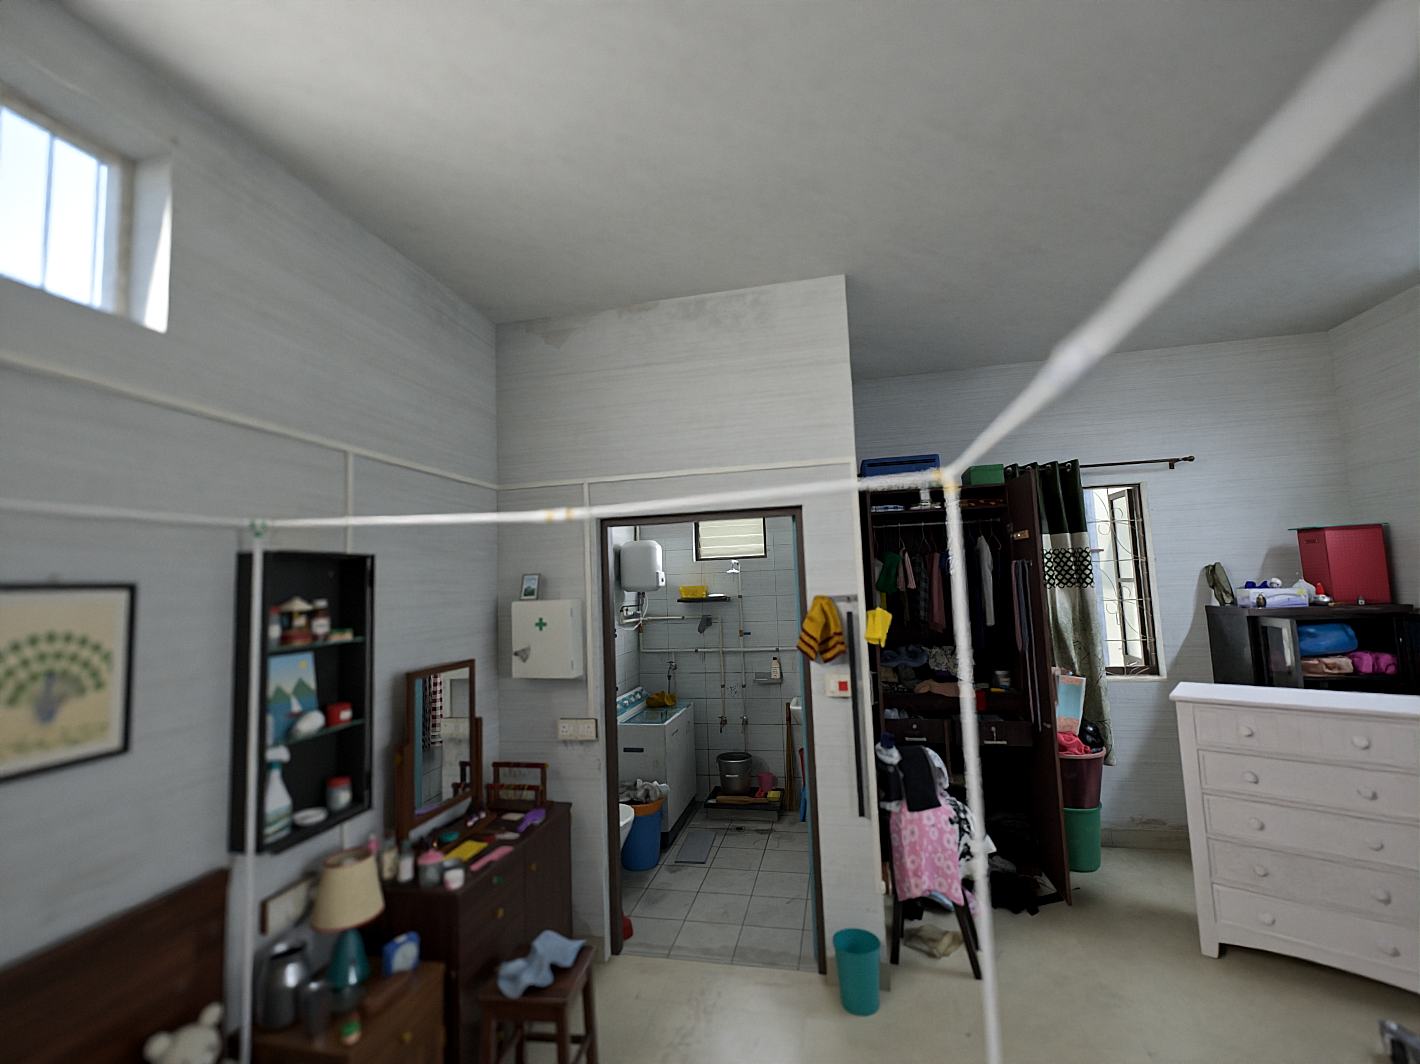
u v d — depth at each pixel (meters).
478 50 1.614
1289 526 3.779
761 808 4.466
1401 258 2.931
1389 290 3.276
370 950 2.078
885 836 3.371
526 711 3.043
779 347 2.914
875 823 2.646
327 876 1.870
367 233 2.383
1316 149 0.310
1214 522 3.866
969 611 3.806
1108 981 2.594
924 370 4.257
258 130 1.858
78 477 1.433
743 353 2.950
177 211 1.687
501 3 1.488
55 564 1.382
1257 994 2.480
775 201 2.303
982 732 3.428
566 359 3.148
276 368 1.959
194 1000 1.566
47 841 1.340
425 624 2.580
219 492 1.756
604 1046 2.337
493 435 3.174
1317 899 2.505
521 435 3.169
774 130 1.941
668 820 4.046
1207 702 2.752
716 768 4.948
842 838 2.681
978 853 1.288
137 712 1.523
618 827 3.001
